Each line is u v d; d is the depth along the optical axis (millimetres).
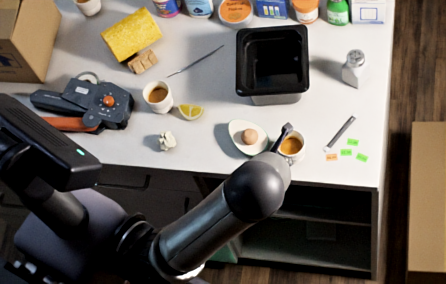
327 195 2109
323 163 1719
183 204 2060
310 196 2116
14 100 1206
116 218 1366
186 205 1996
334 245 2451
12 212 2384
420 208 2330
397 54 2828
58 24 1995
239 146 1737
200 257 1269
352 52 1717
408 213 2448
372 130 1734
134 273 1346
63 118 1842
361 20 1840
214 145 1782
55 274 1389
